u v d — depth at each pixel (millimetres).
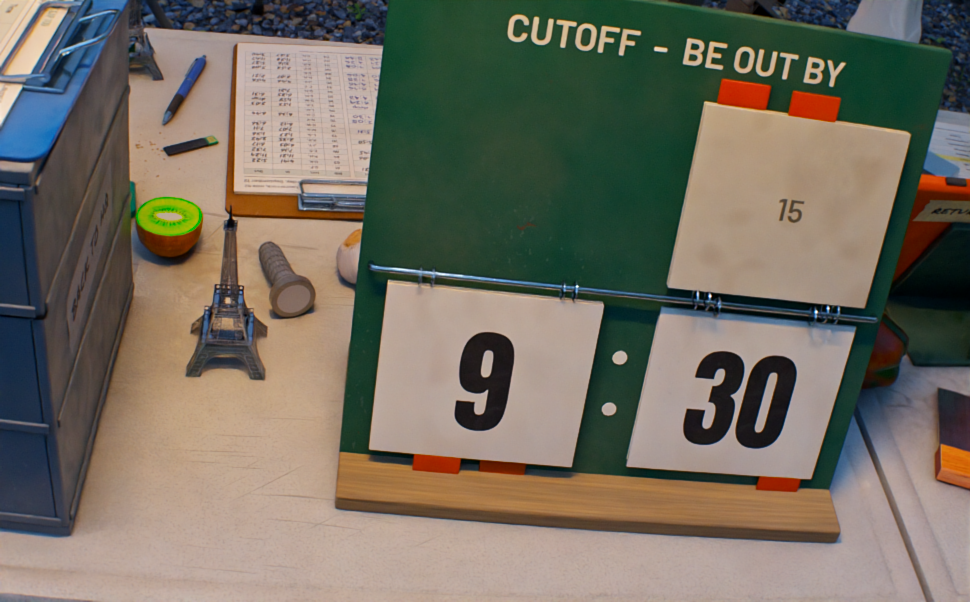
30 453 714
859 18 1162
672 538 847
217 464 836
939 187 958
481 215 781
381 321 806
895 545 870
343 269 994
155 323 937
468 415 827
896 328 985
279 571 773
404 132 755
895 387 1016
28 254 622
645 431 849
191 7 2934
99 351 827
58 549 754
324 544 797
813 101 754
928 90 764
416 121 752
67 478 744
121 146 839
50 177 634
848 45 749
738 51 746
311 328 962
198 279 987
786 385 842
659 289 810
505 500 834
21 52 667
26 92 639
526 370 816
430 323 797
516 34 734
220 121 1177
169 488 811
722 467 867
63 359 710
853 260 801
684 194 784
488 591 788
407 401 820
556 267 799
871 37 749
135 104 1179
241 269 1005
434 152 761
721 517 851
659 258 801
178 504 802
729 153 765
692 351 826
